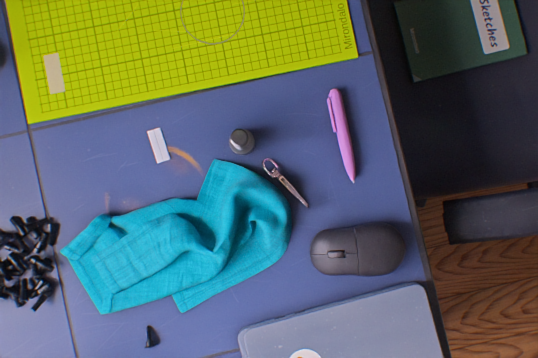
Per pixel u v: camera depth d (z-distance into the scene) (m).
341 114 0.633
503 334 1.363
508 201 0.711
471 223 0.730
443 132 0.857
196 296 0.639
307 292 0.641
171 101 0.648
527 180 0.877
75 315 0.639
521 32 0.851
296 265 0.642
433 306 0.642
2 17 0.651
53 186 0.644
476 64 0.847
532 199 0.707
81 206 0.644
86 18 0.649
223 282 0.640
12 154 0.646
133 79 0.646
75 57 0.647
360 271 0.611
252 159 0.646
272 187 0.624
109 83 0.646
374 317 0.618
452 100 0.858
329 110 0.639
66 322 0.639
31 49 0.647
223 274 0.640
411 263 0.642
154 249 0.618
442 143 0.856
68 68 0.646
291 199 0.645
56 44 0.647
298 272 0.642
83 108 0.645
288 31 0.649
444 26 0.848
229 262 0.640
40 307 0.639
